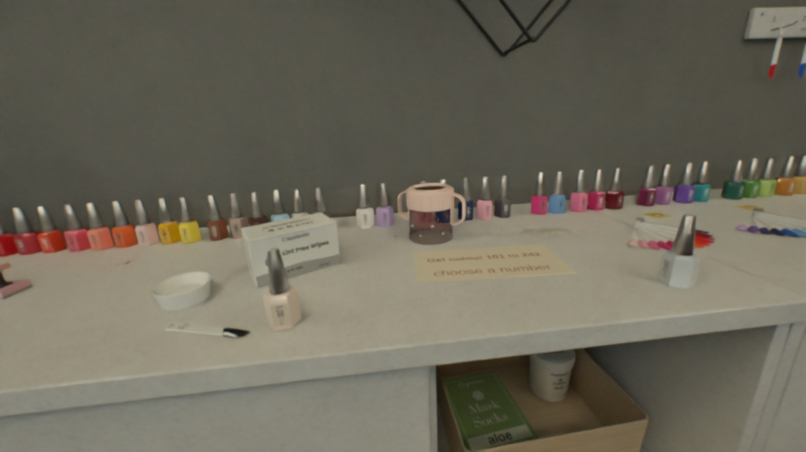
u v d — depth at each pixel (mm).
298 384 312
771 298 344
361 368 301
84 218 672
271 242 417
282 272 324
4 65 587
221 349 307
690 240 360
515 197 762
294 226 449
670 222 584
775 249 458
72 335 340
